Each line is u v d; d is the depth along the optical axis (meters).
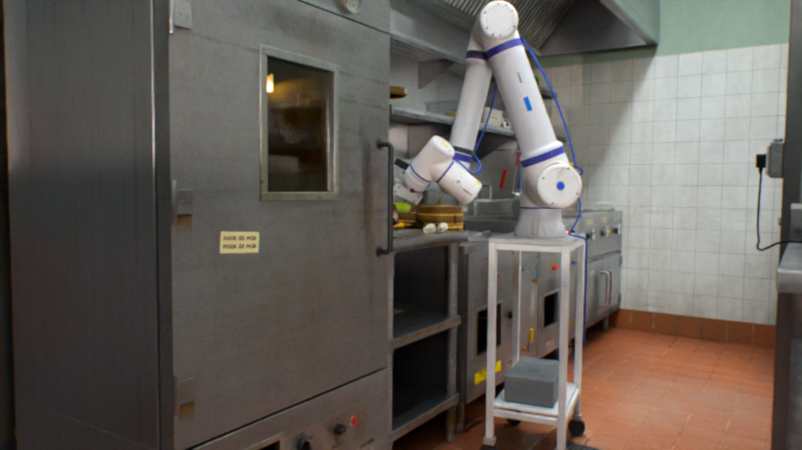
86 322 1.522
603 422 2.756
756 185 4.094
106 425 1.494
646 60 4.434
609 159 4.607
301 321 1.686
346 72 1.805
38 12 1.579
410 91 3.500
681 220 4.355
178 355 1.358
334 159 1.770
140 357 1.406
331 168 1.776
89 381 1.527
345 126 1.811
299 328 1.681
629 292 4.572
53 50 1.548
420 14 3.556
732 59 4.137
